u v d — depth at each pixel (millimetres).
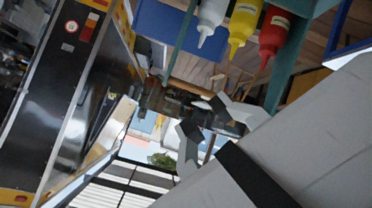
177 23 868
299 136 102
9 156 1867
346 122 95
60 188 2370
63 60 1961
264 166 103
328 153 92
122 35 2602
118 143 5583
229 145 117
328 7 470
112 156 6308
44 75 1932
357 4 1332
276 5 432
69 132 2079
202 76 4253
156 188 5199
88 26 1980
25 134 1891
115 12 2140
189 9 422
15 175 1868
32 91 1912
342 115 97
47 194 2043
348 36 1597
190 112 6585
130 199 4047
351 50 633
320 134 98
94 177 4093
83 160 2818
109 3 2040
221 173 111
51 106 1932
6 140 1868
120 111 3391
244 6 456
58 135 1928
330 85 106
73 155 2434
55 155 1924
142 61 4002
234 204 101
